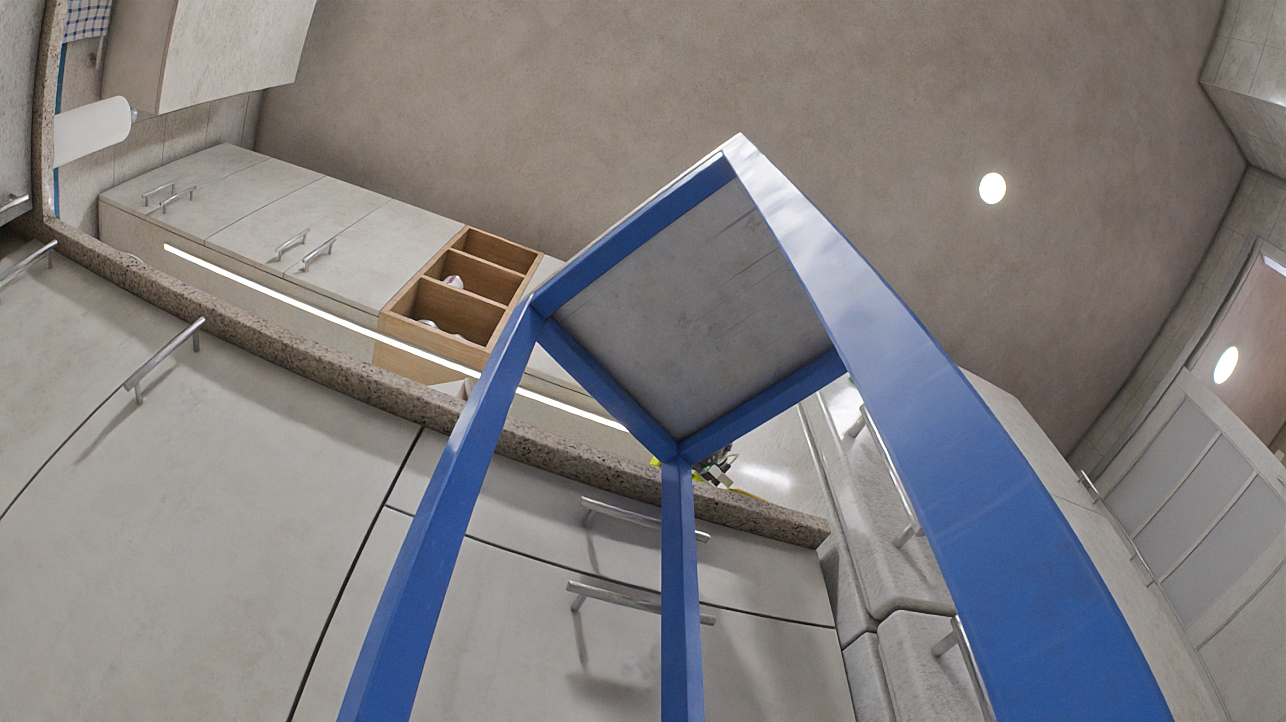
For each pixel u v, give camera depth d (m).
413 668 0.239
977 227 2.064
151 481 0.401
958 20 1.619
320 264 1.269
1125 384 2.480
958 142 1.881
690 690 0.418
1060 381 2.477
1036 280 2.181
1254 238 1.644
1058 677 0.065
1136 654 0.057
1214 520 1.610
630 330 0.626
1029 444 1.743
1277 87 1.054
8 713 0.127
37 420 0.336
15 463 0.284
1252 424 2.524
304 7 1.314
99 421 0.401
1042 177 1.925
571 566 0.602
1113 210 1.970
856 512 0.778
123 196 1.049
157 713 0.244
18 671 0.162
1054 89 1.715
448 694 0.413
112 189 1.042
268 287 1.180
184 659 0.297
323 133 1.844
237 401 0.547
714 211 0.554
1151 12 1.428
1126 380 2.479
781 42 1.721
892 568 0.674
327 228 1.423
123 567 0.316
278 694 0.329
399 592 0.264
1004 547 0.091
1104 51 1.584
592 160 1.961
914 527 0.689
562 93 1.825
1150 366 2.324
